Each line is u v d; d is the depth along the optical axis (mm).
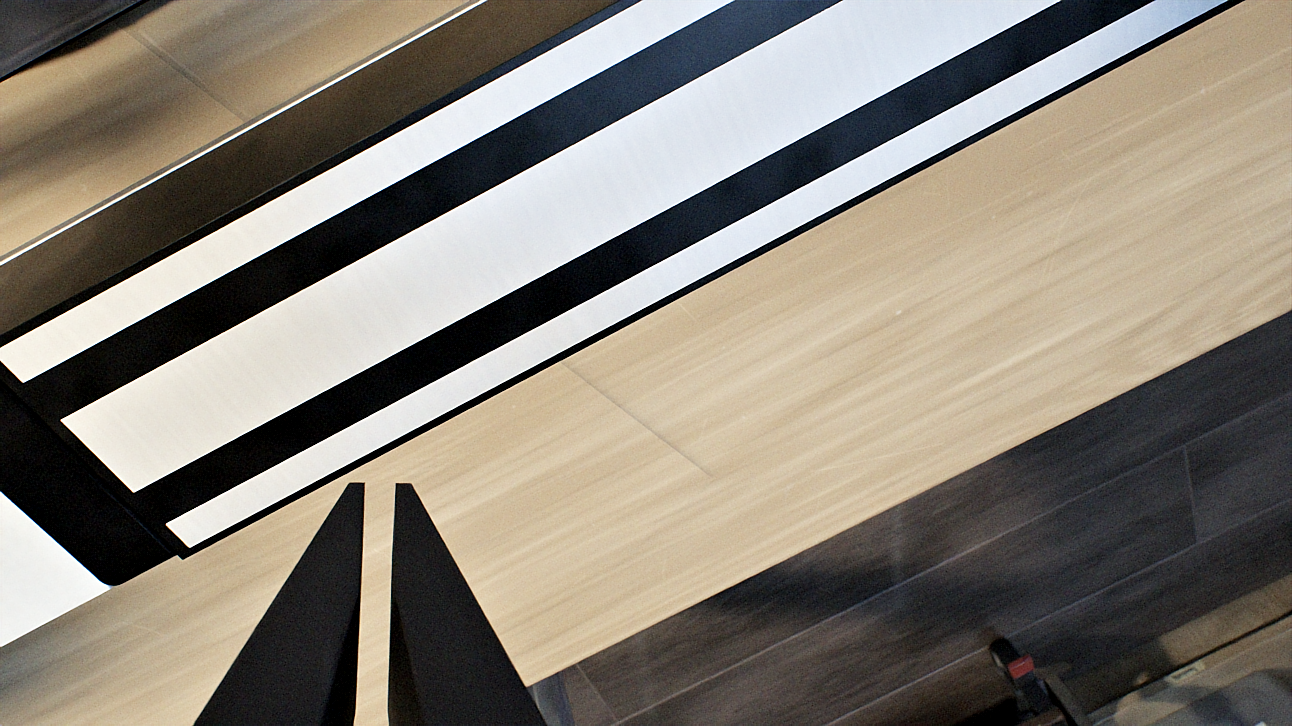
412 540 99
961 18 148
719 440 221
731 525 234
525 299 155
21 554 161
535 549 225
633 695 1368
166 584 208
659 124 146
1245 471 1417
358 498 103
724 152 151
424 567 96
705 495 228
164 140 166
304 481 162
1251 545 1501
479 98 139
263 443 158
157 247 140
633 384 209
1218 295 232
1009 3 149
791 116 150
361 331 152
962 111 156
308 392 155
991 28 150
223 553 207
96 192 167
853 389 222
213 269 142
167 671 219
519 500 217
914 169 159
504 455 211
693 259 158
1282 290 236
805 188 156
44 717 218
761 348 212
